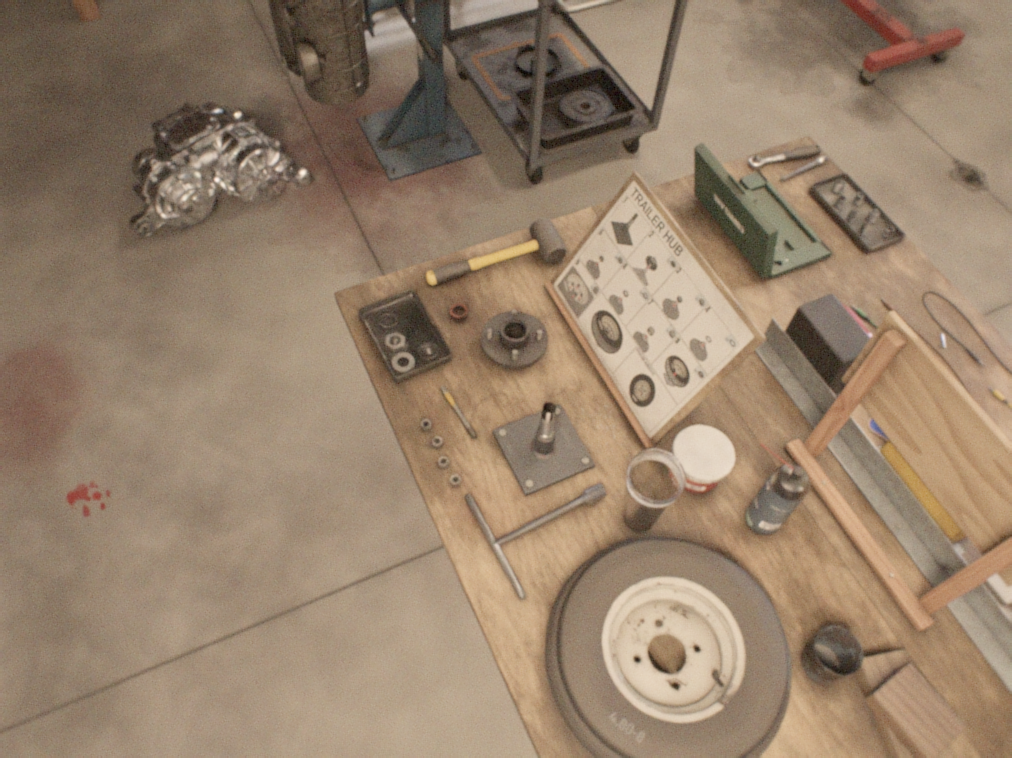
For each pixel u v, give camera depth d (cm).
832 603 141.9
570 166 324.4
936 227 309.4
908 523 149.6
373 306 174.7
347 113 340.0
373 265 294.5
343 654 219.0
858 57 367.1
